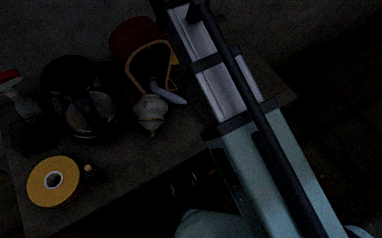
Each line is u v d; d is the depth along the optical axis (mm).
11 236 1458
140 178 736
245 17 1164
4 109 848
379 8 1891
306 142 1718
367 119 1798
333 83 1947
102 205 702
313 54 1930
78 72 601
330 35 1818
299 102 1867
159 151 774
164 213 1308
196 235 513
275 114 344
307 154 1678
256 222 345
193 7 324
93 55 891
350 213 1504
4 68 762
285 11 1293
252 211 340
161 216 1321
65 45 806
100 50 890
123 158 765
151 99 742
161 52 761
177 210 1516
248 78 355
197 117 830
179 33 358
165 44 723
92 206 700
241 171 324
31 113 778
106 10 785
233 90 348
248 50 966
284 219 323
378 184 1585
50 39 765
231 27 1024
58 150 778
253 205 330
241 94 315
